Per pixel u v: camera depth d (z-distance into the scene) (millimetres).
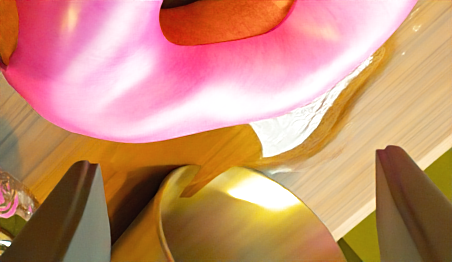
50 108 217
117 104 220
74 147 288
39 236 101
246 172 341
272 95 238
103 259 117
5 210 219
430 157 404
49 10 187
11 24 198
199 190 340
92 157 296
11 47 203
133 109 222
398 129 371
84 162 117
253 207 350
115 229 337
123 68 209
